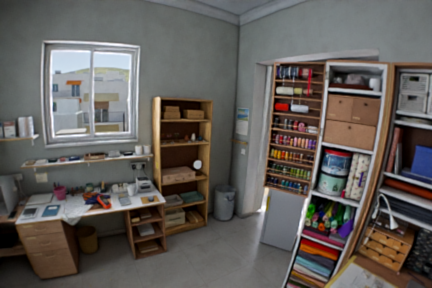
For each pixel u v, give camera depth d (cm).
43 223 138.8
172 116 224.7
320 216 135.7
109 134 225.8
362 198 112.6
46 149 177.9
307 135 139.0
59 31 156.4
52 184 187.9
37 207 150.8
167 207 247.1
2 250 131.5
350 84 110.6
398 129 97.6
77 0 155.9
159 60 224.6
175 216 260.2
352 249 118.1
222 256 221.6
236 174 312.6
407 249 90.7
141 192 216.5
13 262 150.9
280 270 198.1
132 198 201.3
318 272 137.6
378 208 108.6
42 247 140.4
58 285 144.0
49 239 143.5
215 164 306.6
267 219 239.0
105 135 223.3
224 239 255.0
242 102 285.8
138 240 200.3
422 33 93.0
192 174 252.0
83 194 190.1
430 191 87.8
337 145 120.9
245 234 267.6
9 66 137.3
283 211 226.0
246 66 270.0
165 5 208.4
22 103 153.9
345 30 146.1
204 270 197.6
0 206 141.9
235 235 264.7
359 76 112.8
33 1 131.5
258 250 233.6
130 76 222.8
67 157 192.7
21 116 156.0
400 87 93.1
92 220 222.1
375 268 102.4
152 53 217.8
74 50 177.7
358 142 111.7
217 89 277.9
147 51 214.0
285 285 165.7
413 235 98.0
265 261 213.5
